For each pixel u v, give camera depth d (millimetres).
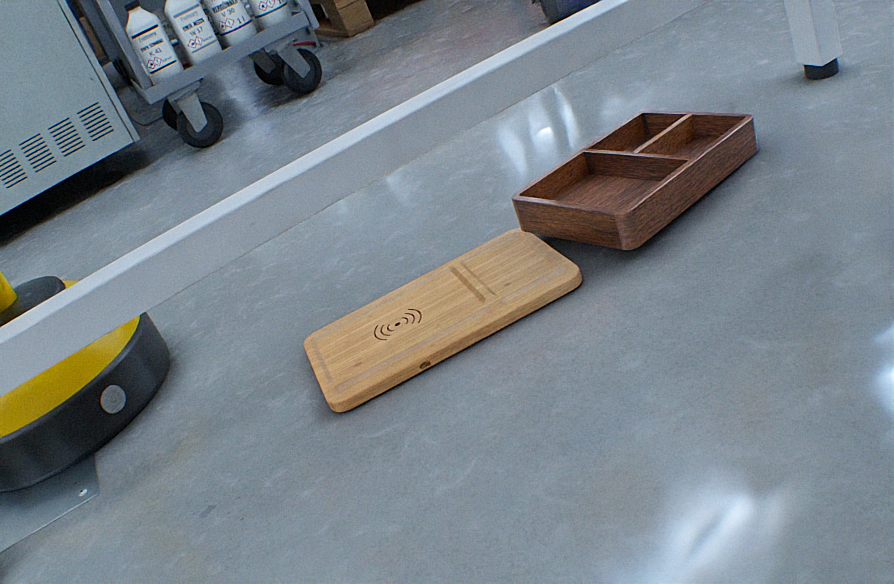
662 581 535
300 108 2103
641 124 1099
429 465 729
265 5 2076
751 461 590
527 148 1273
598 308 834
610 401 708
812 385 628
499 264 965
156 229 1684
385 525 685
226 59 2054
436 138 868
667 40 1469
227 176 1814
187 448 908
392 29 2560
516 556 603
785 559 510
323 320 1044
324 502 740
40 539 863
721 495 575
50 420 940
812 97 1053
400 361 870
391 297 992
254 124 2155
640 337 767
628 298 828
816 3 1035
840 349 648
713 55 1319
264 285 1212
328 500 740
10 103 2017
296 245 1298
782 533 527
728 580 515
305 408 886
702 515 567
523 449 700
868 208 795
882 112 948
